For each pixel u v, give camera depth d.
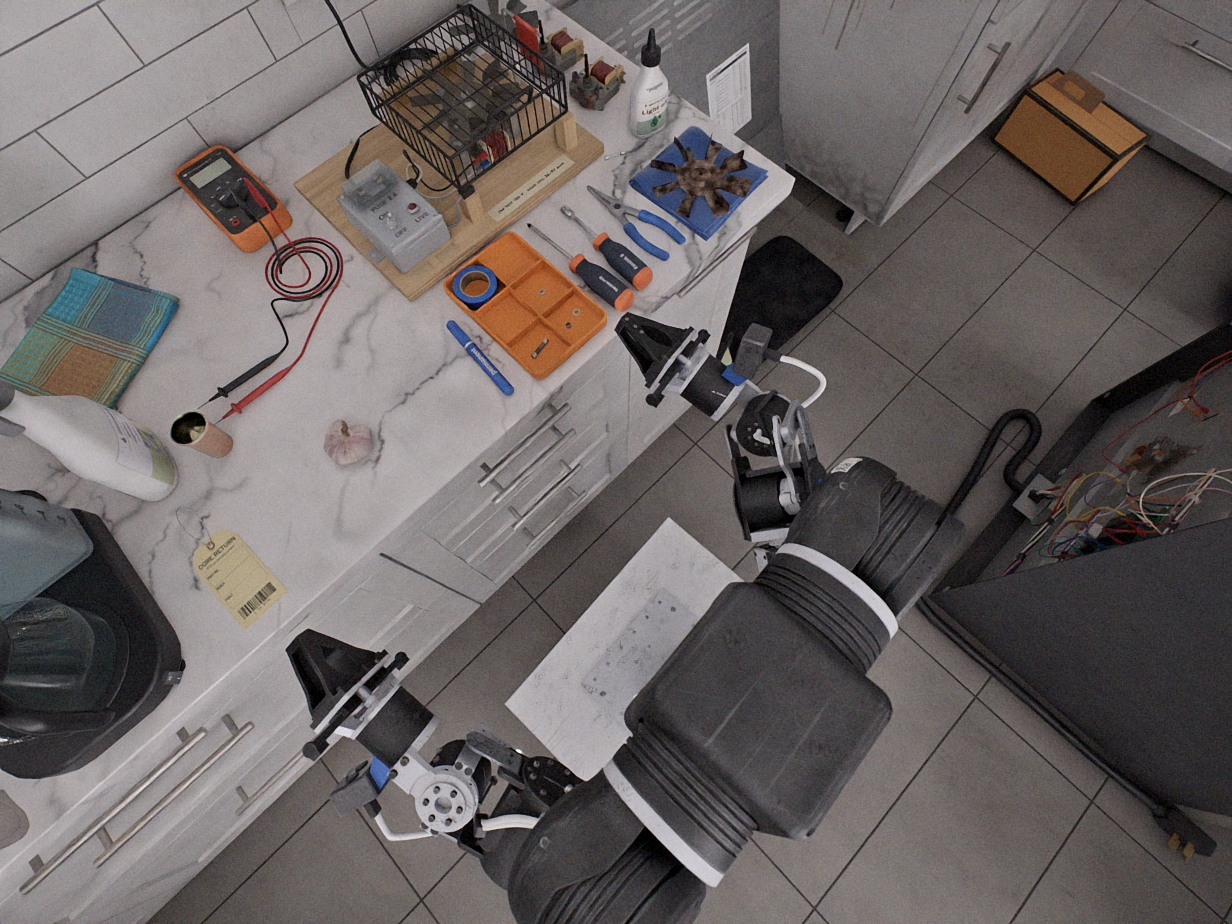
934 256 1.963
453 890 1.398
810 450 0.653
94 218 0.889
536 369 0.820
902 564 0.431
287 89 0.959
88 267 0.898
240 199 0.823
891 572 0.434
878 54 1.522
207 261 0.897
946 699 1.513
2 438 0.806
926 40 1.419
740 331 1.849
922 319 1.884
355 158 0.928
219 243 0.908
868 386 1.810
